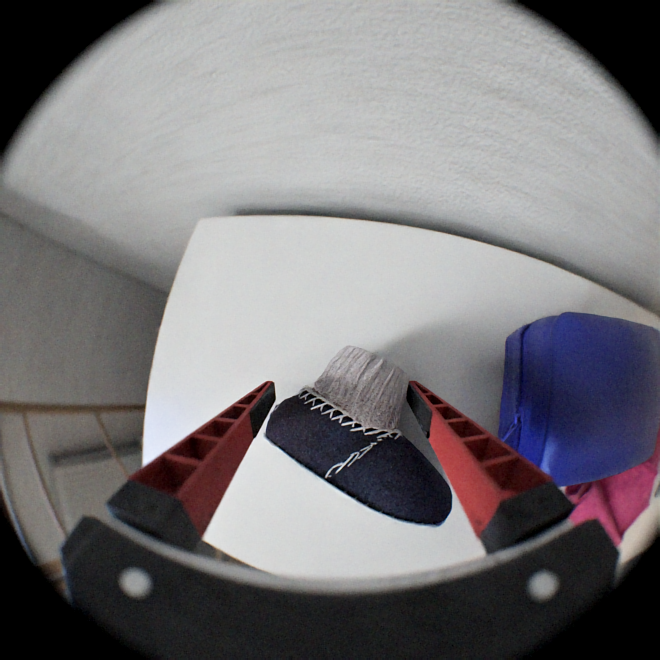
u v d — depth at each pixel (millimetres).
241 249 201
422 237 172
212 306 196
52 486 350
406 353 161
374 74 74
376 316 169
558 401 74
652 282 96
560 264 170
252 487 163
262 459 165
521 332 110
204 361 188
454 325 157
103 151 118
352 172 159
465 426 87
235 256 201
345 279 177
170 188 199
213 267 204
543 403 82
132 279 766
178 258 448
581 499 94
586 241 123
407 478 97
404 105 91
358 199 192
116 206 230
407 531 136
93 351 626
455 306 159
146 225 295
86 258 528
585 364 67
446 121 92
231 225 209
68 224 278
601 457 52
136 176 170
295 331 177
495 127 82
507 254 157
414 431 150
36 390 367
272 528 153
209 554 909
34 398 355
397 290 169
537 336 93
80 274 519
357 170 156
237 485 165
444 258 166
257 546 152
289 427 120
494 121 78
